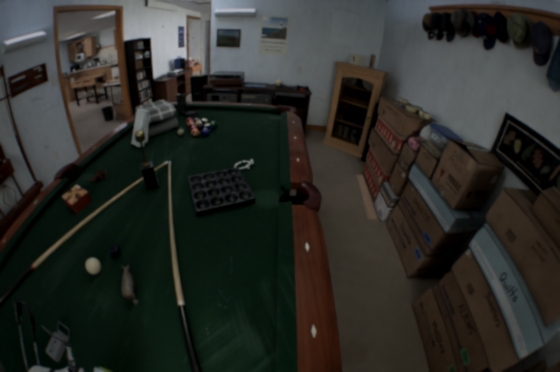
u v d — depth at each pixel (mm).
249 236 764
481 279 693
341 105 3216
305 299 540
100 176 918
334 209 2050
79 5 1518
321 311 511
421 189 1435
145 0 2861
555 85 447
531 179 711
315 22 2687
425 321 1023
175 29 4425
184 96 1636
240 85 2969
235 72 3147
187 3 3880
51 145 1751
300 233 741
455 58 1351
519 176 806
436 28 1419
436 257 1277
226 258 677
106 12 3000
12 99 1040
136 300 496
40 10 972
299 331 463
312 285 577
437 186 1270
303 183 975
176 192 922
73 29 3521
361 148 2932
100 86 6369
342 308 1241
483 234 736
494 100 1002
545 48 432
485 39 913
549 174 572
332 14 2600
